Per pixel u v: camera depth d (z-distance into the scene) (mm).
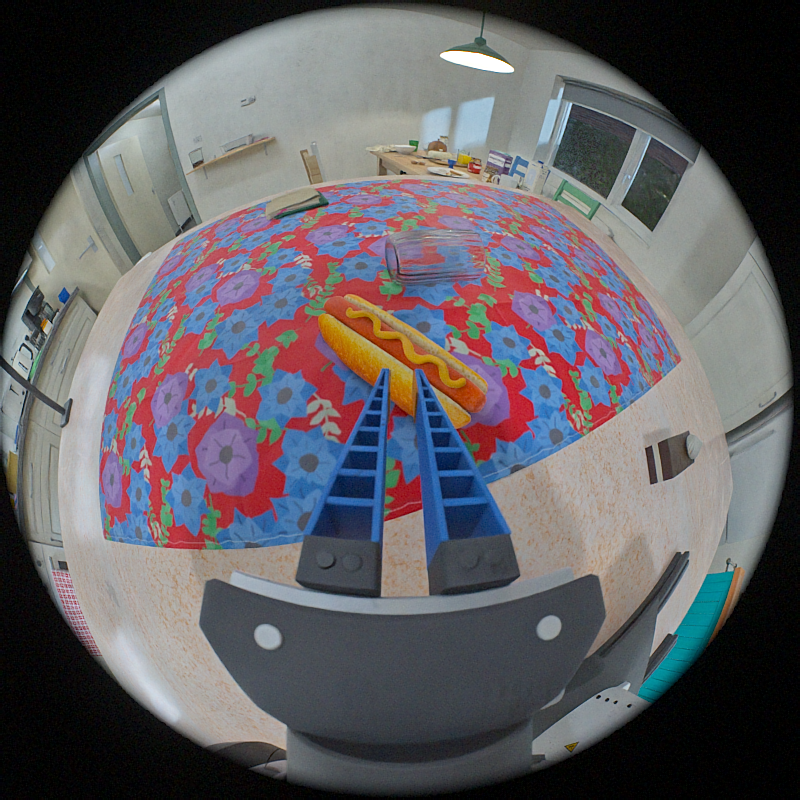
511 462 187
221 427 186
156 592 101
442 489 72
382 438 83
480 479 67
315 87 614
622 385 230
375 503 60
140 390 194
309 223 335
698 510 143
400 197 396
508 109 930
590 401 216
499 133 1267
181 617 97
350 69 497
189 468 167
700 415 227
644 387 234
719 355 329
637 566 132
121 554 104
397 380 169
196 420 186
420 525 166
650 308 345
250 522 156
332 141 1227
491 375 221
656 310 353
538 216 442
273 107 676
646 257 843
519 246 338
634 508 165
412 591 144
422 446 93
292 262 282
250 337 227
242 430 187
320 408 199
